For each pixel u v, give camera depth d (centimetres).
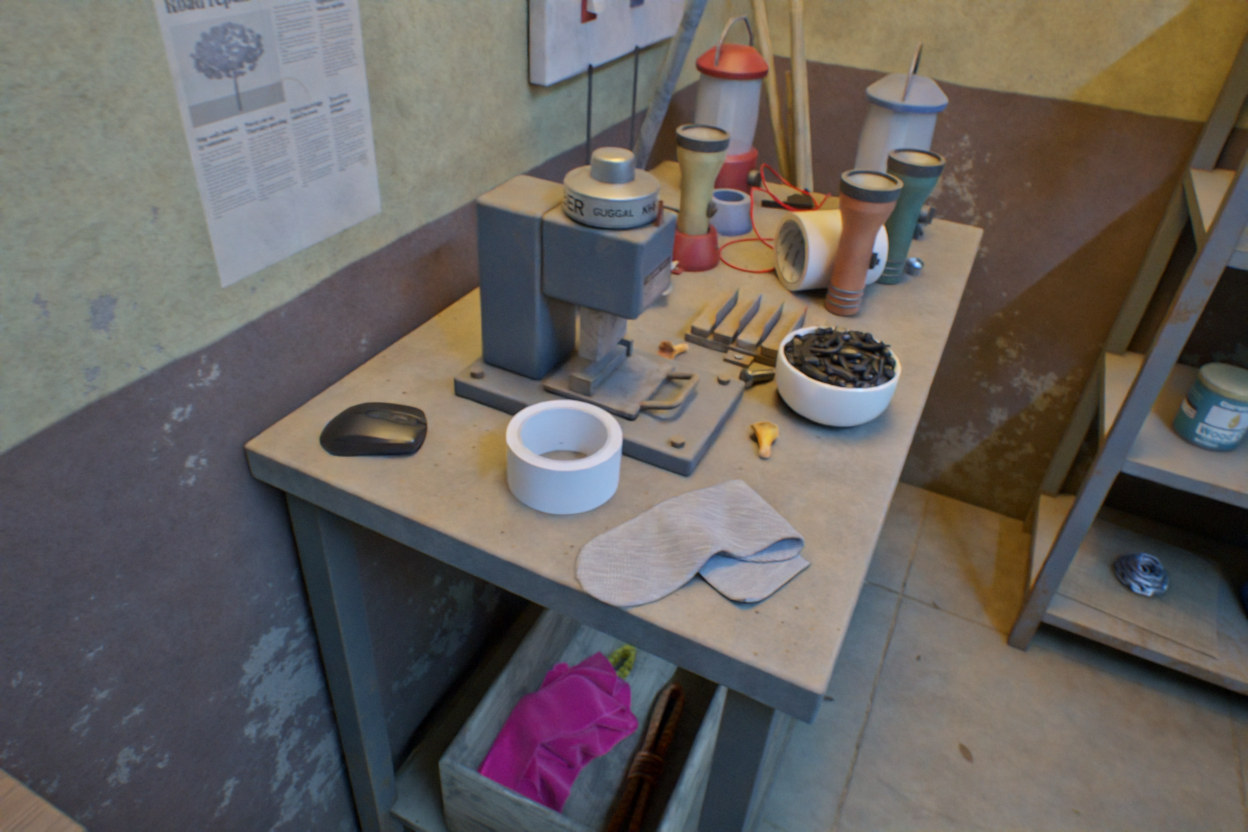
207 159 64.0
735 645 60.0
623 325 82.1
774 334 93.1
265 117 67.7
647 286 73.6
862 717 152.3
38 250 54.7
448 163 91.8
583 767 118.4
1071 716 154.9
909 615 173.2
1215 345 161.9
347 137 76.6
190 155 62.7
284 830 102.1
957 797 140.4
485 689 129.8
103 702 70.8
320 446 76.2
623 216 69.8
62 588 63.9
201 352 69.1
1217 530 179.3
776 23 169.7
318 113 72.6
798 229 108.3
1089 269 165.5
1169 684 162.1
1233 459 139.9
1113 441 137.9
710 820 74.8
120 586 68.8
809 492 74.6
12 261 53.4
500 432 79.4
